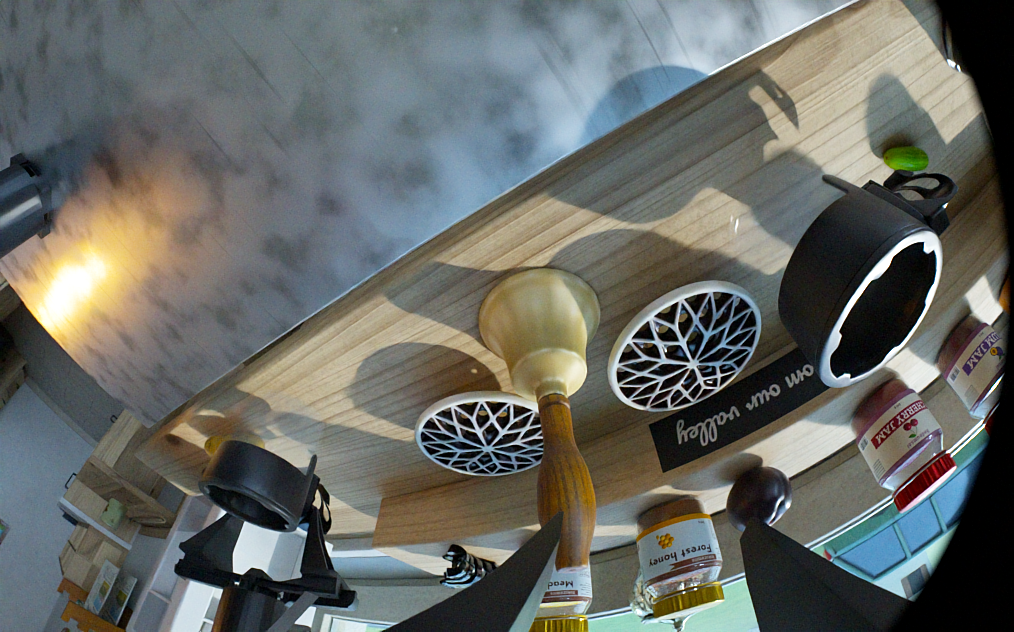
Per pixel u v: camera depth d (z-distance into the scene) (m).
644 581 0.220
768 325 0.227
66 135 0.160
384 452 0.361
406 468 0.375
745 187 0.177
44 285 0.246
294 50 0.135
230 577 0.228
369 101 0.146
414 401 0.307
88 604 0.725
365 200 0.172
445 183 0.163
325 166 0.164
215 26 0.128
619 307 0.234
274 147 0.161
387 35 0.130
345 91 0.144
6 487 1.711
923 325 0.133
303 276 0.200
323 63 0.138
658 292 0.224
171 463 0.508
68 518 1.622
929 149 0.117
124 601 0.743
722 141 0.166
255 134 0.157
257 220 0.183
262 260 0.197
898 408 0.137
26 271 0.240
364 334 0.271
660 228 0.200
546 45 0.126
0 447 1.836
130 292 0.228
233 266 0.202
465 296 0.243
